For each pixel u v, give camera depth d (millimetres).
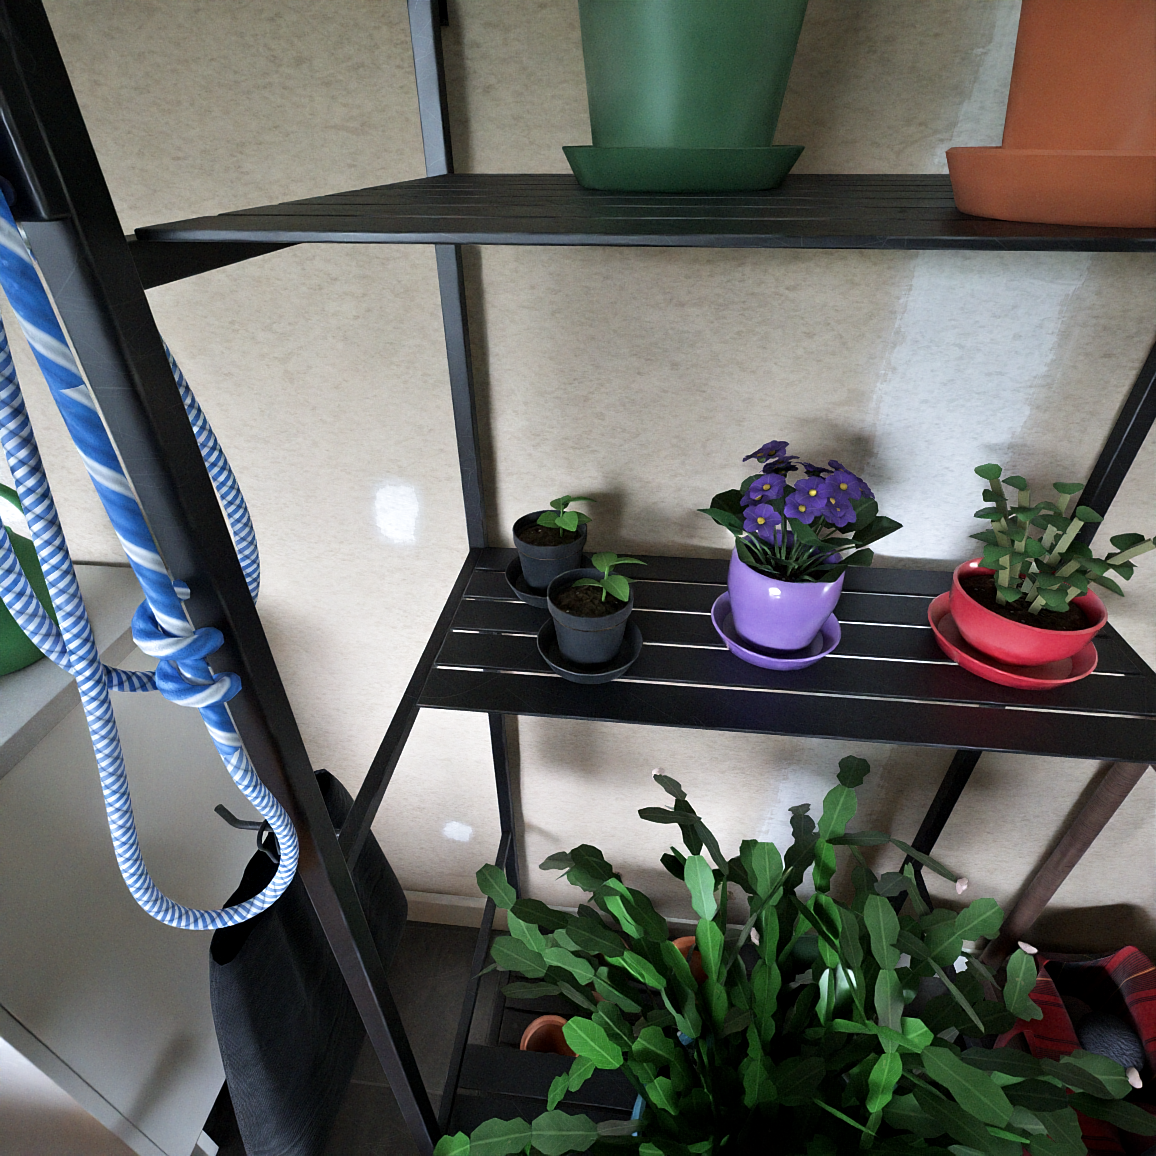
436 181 448
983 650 571
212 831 961
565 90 540
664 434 699
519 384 685
